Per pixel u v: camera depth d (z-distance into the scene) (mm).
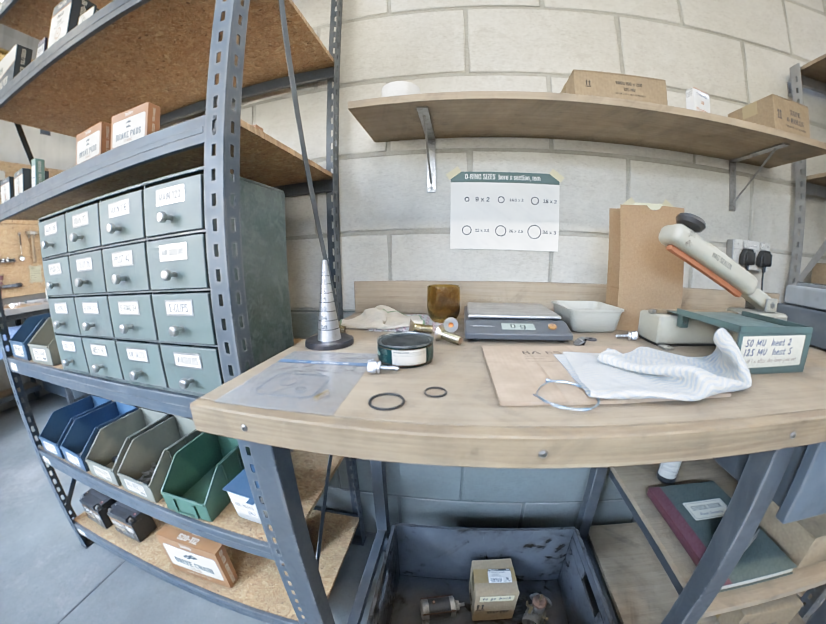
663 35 596
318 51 637
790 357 314
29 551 650
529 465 253
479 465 259
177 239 417
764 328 314
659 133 584
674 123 520
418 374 397
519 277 807
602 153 709
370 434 267
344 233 849
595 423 260
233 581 691
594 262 770
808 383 277
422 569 868
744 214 668
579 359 418
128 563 759
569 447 245
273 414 285
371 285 837
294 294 903
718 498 556
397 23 696
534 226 772
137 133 414
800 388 268
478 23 670
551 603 694
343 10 702
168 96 703
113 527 778
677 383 308
